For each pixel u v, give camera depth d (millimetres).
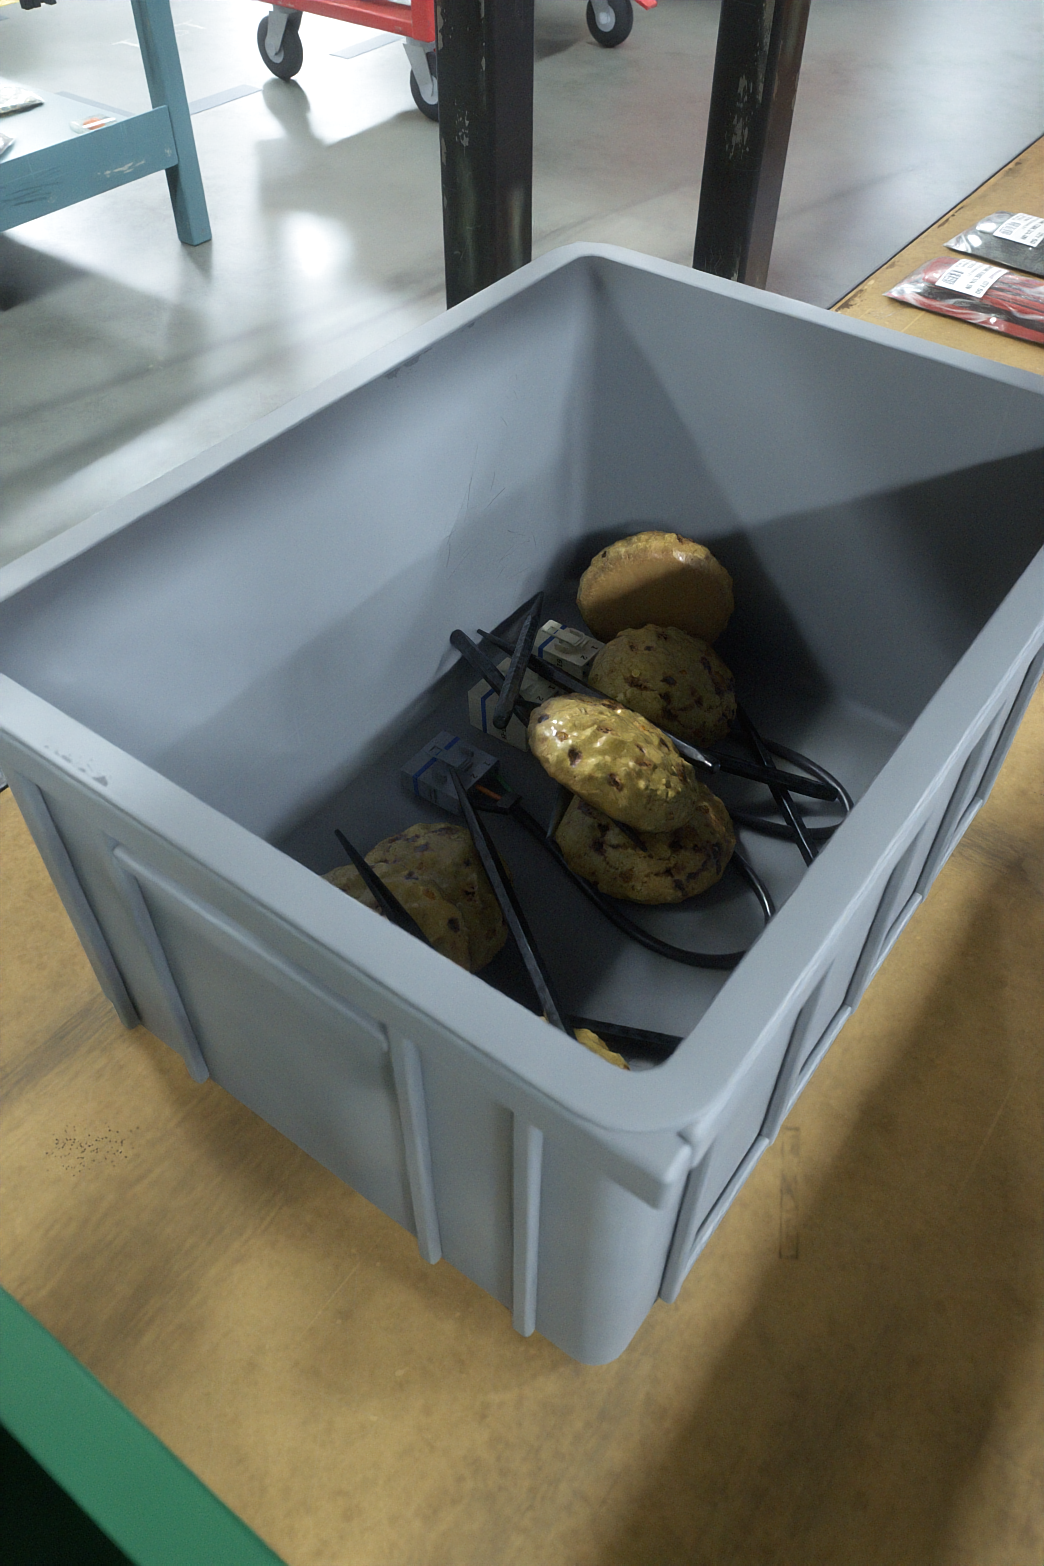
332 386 490
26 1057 520
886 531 577
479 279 795
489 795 596
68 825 405
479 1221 391
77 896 437
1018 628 386
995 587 559
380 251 1618
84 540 414
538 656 654
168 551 444
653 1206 270
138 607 444
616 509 675
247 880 311
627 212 1718
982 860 602
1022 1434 420
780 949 298
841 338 531
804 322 538
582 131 1946
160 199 1735
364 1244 464
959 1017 538
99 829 369
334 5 1913
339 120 1972
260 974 377
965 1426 422
